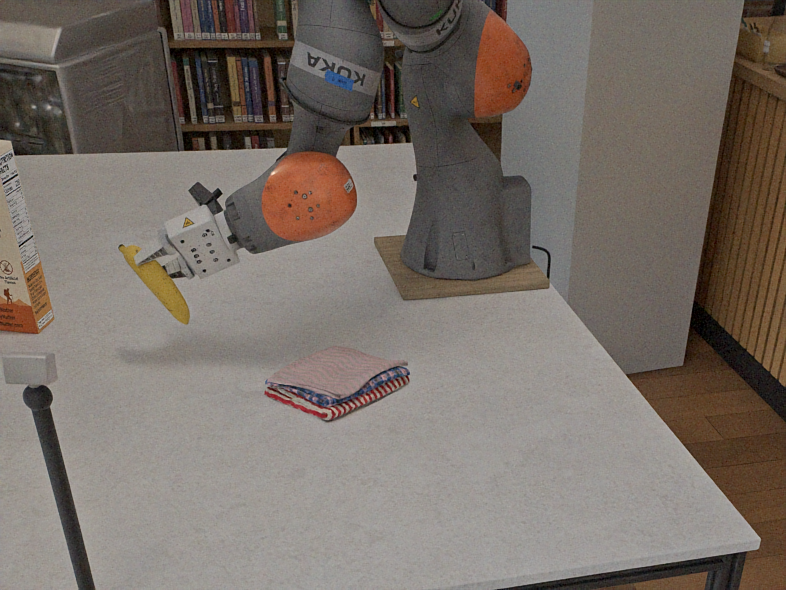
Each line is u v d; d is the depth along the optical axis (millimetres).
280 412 1630
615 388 1733
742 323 3487
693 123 3102
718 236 3565
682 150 3138
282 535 1366
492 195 2006
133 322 1874
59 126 3189
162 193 2439
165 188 2468
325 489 1458
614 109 2988
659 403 3385
